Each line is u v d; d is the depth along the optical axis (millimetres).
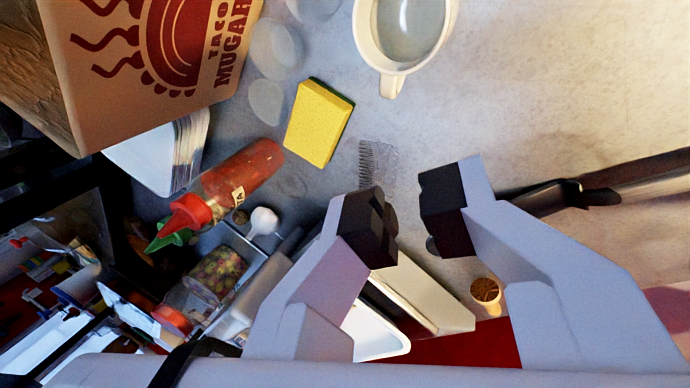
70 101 190
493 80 248
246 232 597
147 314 901
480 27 228
